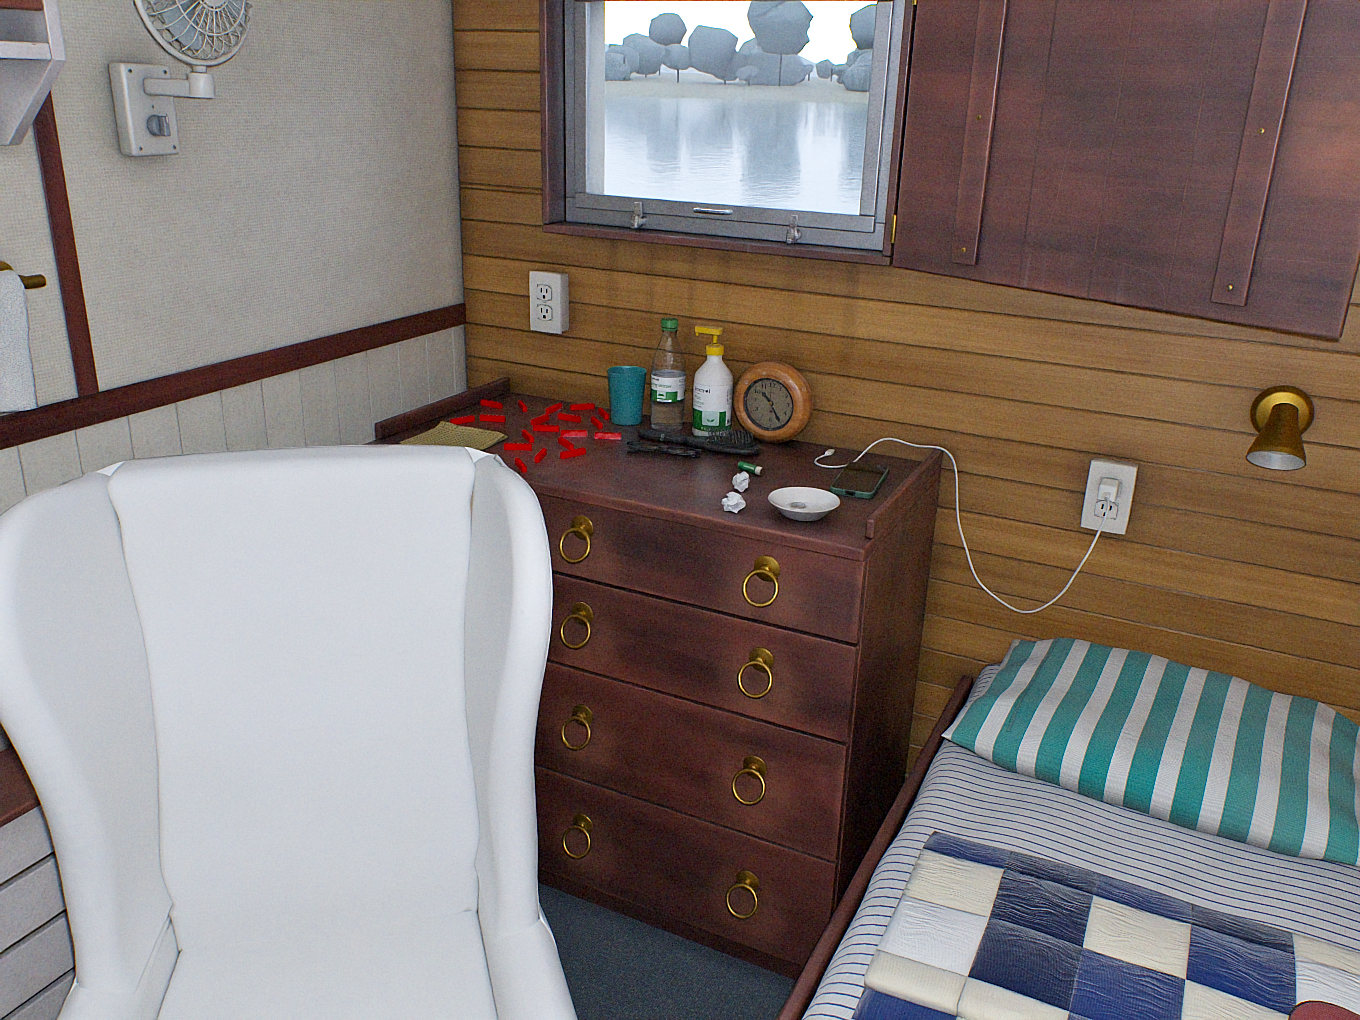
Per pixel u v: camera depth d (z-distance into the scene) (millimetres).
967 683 2010
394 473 1421
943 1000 1170
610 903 2083
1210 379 1711
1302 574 1740
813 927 1833
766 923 1875
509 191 2168
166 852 1434
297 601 1416
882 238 1861
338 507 1410
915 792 1703
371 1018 1355
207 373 1738
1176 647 1860
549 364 2248
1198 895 1379
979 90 1605
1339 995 1185
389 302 2093
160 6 1449
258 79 1730
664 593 1761
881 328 1918
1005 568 1951
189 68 1617
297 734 1427
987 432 1891
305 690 1426
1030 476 1882
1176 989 1187
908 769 2163
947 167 1680
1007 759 1579
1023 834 1485
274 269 1829
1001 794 1575
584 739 1932
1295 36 1301
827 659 1664
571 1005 1306
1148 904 1316
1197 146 1415
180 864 1437
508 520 1242
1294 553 1734
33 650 1125
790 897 1835
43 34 1286
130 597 1381
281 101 1778
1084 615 1913
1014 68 1569
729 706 1772
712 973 1949
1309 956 1236
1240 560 1773
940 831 1495
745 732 1773
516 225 2183
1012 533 1926
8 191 1415
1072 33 1498
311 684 1427
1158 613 1856
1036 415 1846
